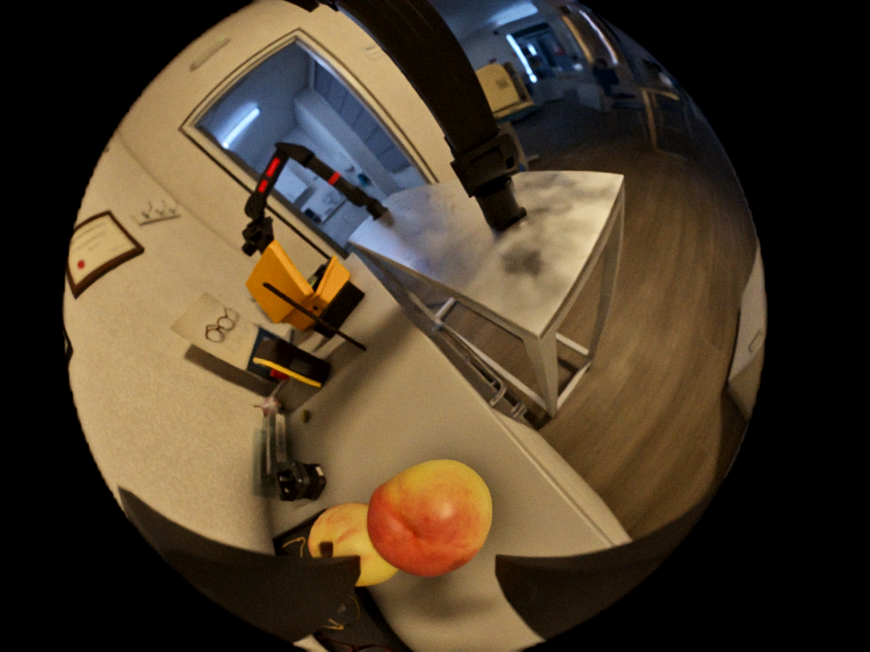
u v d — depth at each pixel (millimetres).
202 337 326
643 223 755
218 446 254
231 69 313
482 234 292
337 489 188
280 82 1191
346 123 2165
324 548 86
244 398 400
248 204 502
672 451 286
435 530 69
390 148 2112
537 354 209
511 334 1050
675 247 563
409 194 664
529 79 2332
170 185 497
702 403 259
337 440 234
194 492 142
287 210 954
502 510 101
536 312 178
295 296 395
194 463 183
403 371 234
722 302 274
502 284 221
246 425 350
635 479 347
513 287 210
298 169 3111
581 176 221
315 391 329
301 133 2756
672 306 519
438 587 76
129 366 154
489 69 858
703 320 364
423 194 570
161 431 161
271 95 1308
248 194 783
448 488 88
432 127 1010
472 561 84
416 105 896
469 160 177
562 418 681
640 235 753
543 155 1785
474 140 159
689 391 335
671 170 616
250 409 393
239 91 832
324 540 90
